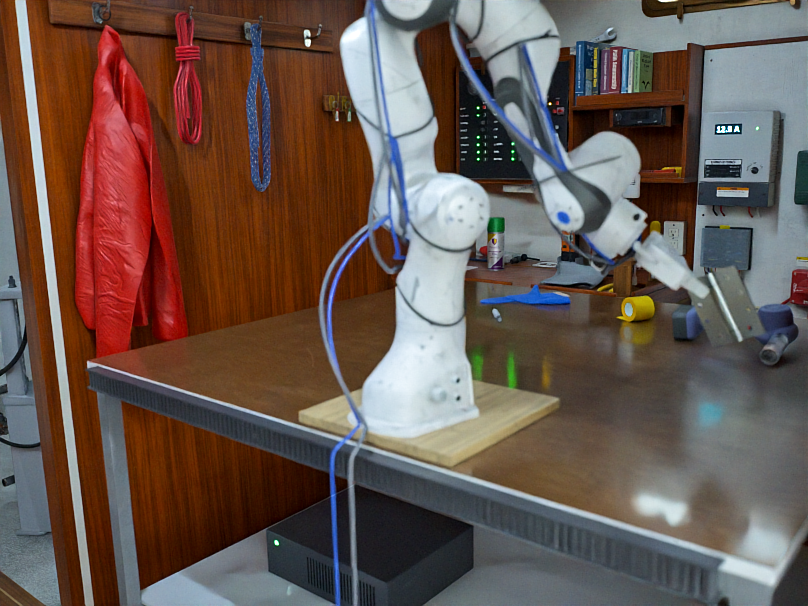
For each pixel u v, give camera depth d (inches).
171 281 83.03
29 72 73.22
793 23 96.43
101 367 65.67
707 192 100.87
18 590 90.76
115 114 75.99
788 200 97.48
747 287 102.50
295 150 99.69
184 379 61.30
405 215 46.19
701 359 63.69
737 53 98.41
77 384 80.50
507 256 123.64
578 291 95.59
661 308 83.42
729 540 34.80
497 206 129.10
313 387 58.53
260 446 51.63
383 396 47.53
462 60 40.25
